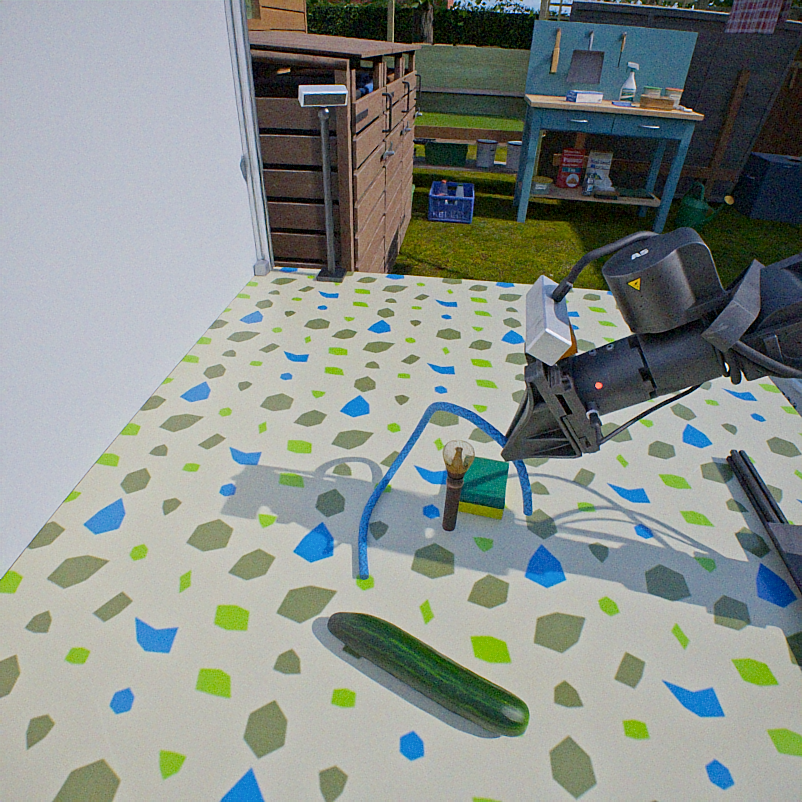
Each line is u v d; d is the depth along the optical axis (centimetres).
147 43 66.7
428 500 62.2
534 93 380.7
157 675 44.0
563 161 393.4
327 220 107.3
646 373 39.6
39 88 49.7
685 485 65.3
